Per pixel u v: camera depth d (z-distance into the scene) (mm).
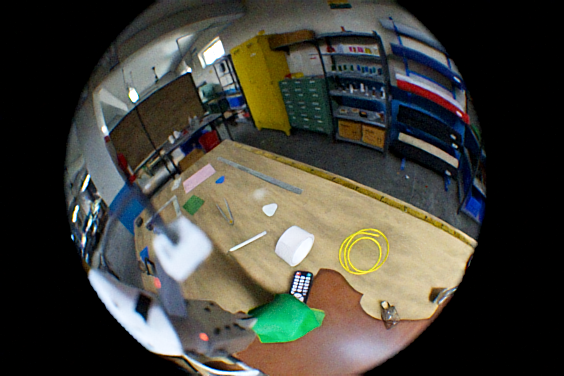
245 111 3944
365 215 437
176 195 805
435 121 922
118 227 2300
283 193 606
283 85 2108
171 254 76
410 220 354
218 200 675
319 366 118
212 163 937
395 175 1495
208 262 458
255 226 529
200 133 3071
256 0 1288
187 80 2047
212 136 2203
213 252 485
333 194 536
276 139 2773
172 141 1846
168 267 68
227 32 2288
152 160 3465
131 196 59
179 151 4034
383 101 1300
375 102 1663
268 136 2942
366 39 1072
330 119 2066
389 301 214
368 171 1678
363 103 1816
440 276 143
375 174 1612
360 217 439
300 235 364
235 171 800
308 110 2129
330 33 1115
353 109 1886
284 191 612
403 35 573
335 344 177
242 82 2551
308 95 1950
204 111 2508
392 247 327
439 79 569
